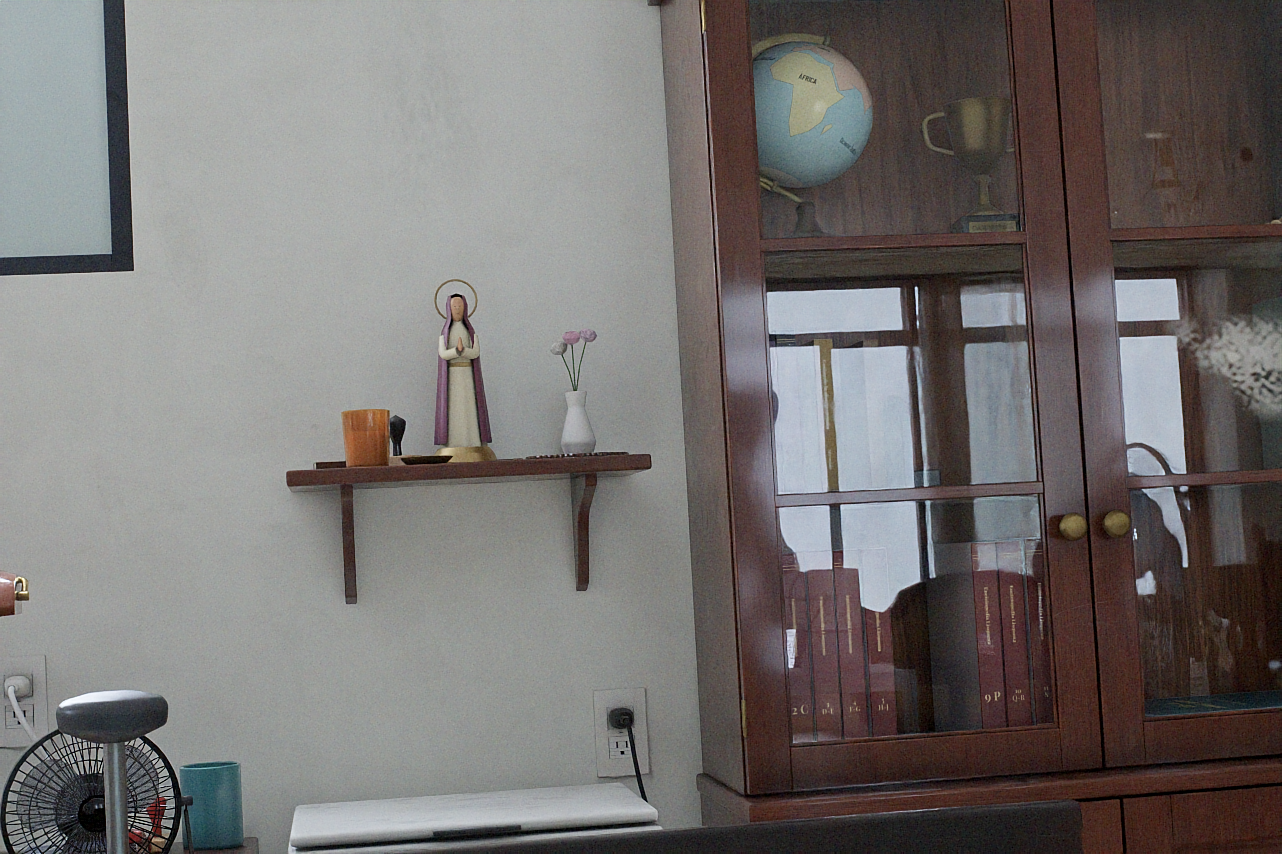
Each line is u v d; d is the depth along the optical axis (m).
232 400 2.586
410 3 2.657
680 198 2.600
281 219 2.612
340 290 2.616
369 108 2.639
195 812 2.427
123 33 2.663
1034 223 2.437
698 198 2.475
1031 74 2.450
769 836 1.308
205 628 2.560
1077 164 2.451
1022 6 2.455
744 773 2.357
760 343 2.375
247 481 2.581
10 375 2.546
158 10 2.607
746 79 2.396
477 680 2.606
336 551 2.591
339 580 2.589
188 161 2.599
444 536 2.613
